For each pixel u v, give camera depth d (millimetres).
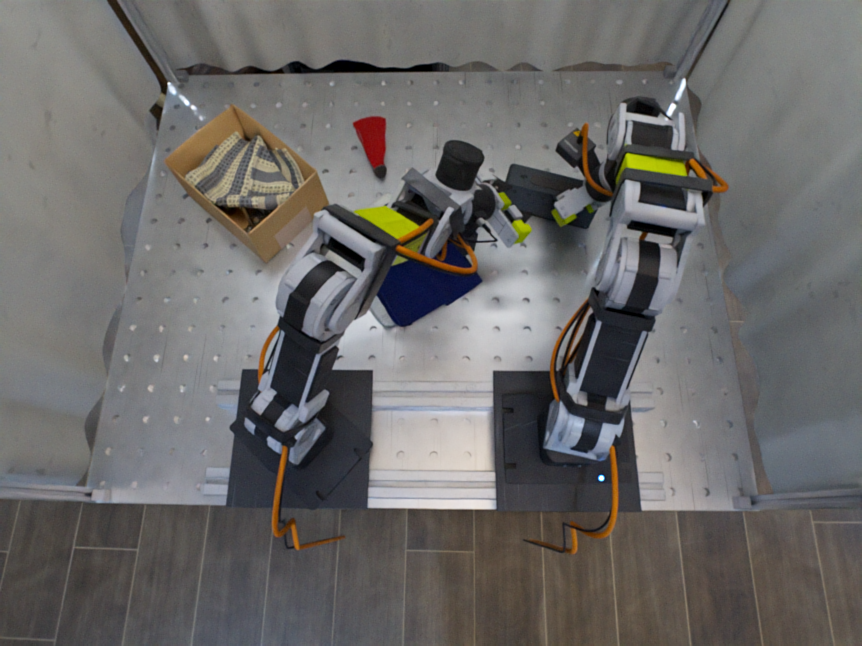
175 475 867
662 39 1048
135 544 1593
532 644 1486
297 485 804
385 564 1561
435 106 1086
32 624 1530
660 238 980
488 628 1501
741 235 926
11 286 734
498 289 956
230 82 1119
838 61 689
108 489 856
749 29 885
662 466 853
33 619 1534
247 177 977
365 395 854
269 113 1091
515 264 971
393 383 866
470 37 1060
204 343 937
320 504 803
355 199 1022
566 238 985
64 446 824
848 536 1551
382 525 1595
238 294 965
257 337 939
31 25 748
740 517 1576
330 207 591
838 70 684
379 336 934
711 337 919
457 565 1555
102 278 908
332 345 640
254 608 1531
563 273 963
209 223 1027
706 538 1561
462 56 1097
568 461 751
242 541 1590
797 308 770
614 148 686
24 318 760
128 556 1583
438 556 1564
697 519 1578
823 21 721
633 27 1025
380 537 1584
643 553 1552
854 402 657
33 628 1526
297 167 958
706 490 849
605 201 849
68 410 854
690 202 566
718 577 1527
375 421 887
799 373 783
